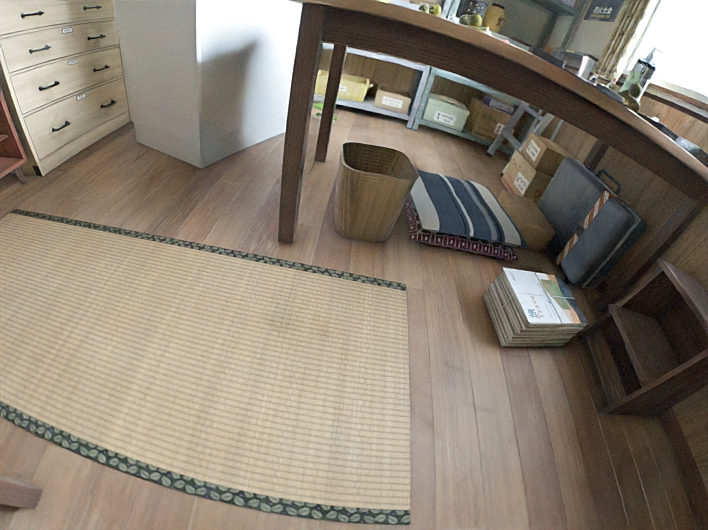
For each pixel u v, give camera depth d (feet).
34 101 2.542
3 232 2.252
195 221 3.111
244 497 1.513
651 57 1.765
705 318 1.687
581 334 3.150
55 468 1.230
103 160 3.635
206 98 3.280
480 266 3.660
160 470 1.466
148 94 3.430
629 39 3.100
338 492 1.672
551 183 4.280
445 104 6.565
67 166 3.365
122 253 2.540
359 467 1.816
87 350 1.814
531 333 2.650
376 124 6.710
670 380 1.924
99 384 1.686
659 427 2.437
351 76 7.041
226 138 4.041
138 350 1.962
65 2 2.304
